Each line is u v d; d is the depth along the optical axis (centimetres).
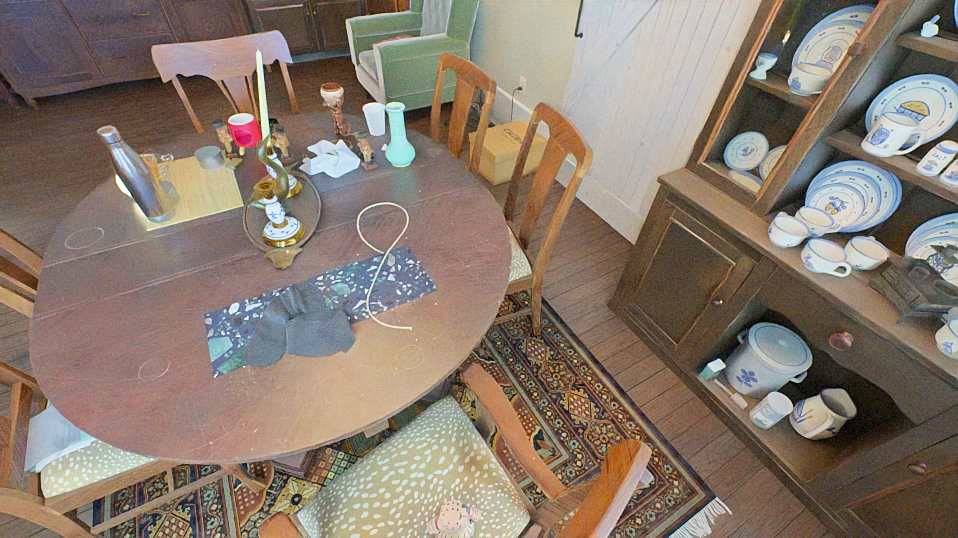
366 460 110.4
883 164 113.2
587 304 212.7
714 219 141.3
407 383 95.2
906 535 124.6
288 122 177.5
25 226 235.9
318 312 107.7
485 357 187.7
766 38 129.3
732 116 149.5
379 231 131.2
